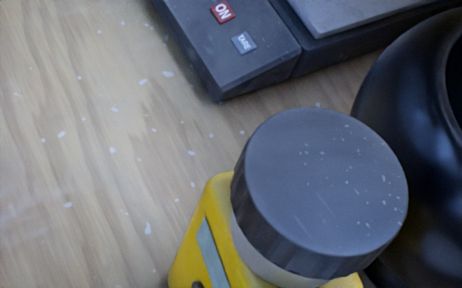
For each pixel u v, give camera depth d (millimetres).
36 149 485
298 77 561
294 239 282
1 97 501
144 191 484
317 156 304
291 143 305
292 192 293
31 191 469
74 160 487
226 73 517
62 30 541
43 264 445
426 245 360
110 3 564
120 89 524
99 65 531
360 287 337
